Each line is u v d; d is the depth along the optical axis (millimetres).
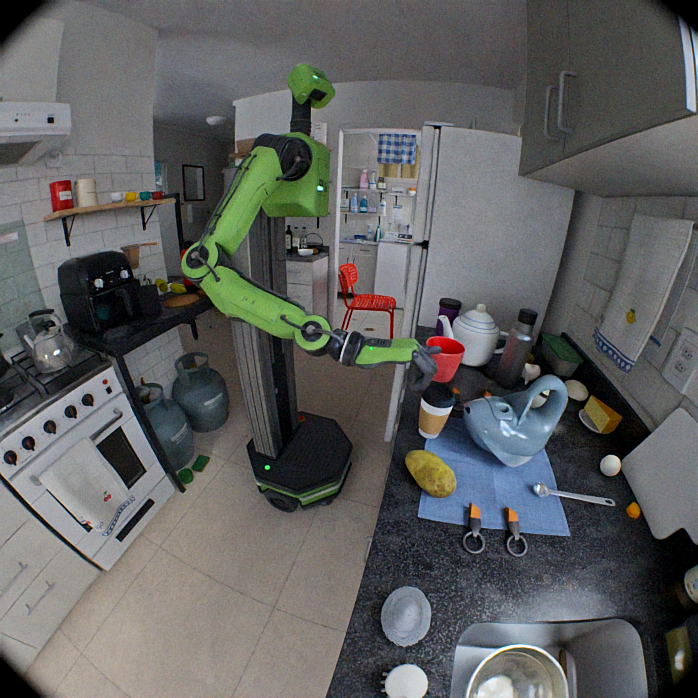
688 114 116
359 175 3749
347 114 1986
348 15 942
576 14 224
